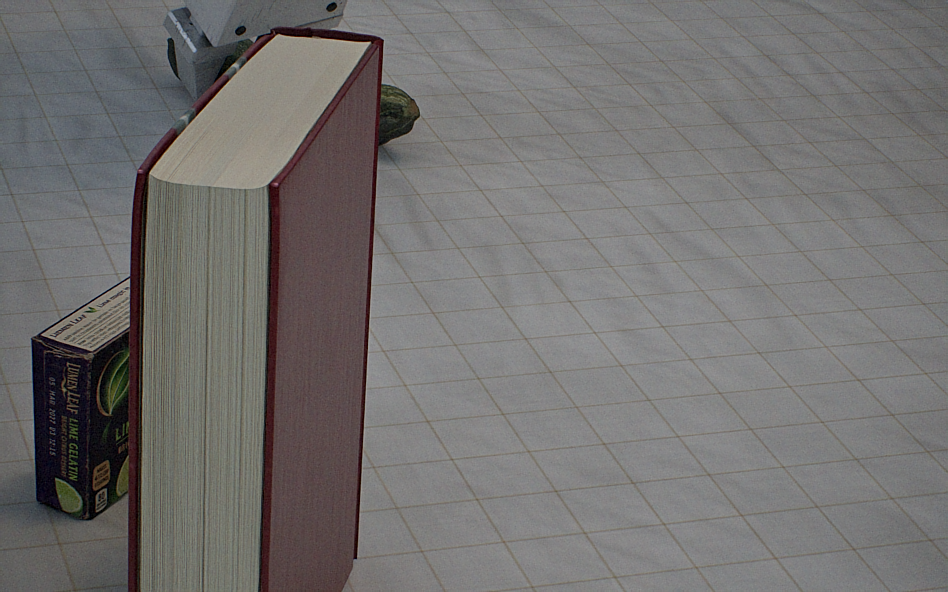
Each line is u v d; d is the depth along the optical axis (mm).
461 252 1236
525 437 1069
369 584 957
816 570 986
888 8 1615
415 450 1054
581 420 1086
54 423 974
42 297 1163
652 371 1132
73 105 1381
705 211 1300
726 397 1114
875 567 991
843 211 1311
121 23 1504
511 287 1203
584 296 1199
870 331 1183
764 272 1236
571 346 1150
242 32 1322
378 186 1304
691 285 1217
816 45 1543
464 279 1208
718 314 1190
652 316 1184
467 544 988
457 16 1551
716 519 1017
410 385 1106
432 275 1210
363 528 994
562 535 998
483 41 1513
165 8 1533
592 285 1211
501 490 1028
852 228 1292
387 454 1049
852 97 1465
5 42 1463
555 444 1065
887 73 1505
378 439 1060
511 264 1227
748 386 1125
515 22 1548
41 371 968
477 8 1567
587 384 1117
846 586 976
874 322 1192
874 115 1440
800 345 1165
